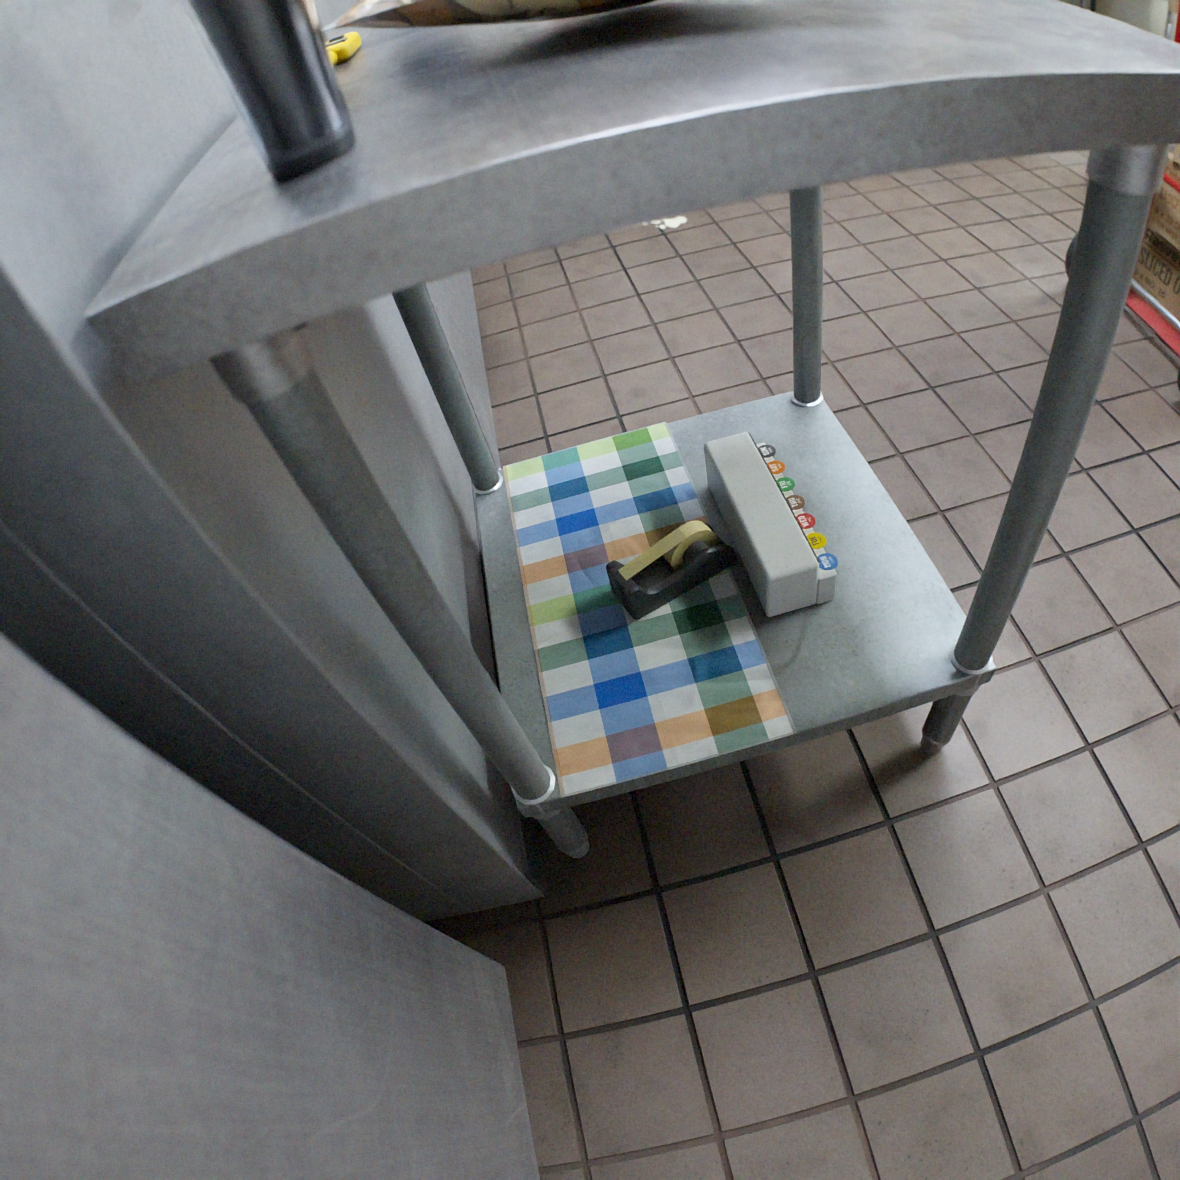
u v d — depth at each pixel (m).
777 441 1.016
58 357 0.260
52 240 0.258
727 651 0.816
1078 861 0.785
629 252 1.955
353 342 0.739
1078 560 1.059
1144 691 0.899
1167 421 1.202
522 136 0.271
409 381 0.985
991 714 0.939
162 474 0.323
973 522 1.151
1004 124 0.268
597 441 1.087
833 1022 0.743
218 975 0.278
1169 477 1.122
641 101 0.276
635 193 0.275
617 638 0.857
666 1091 0.730
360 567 0.445
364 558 0.436
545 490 1.041
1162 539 1.046
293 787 0.567
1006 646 0.998
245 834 0.341
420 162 0.275
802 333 0.958
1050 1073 0.640
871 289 1.635
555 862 0.938
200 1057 0.243
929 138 0.272
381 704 0.545
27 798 0.208
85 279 0.282
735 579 0.879
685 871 0.898
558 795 0.747
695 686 0.796
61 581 0.354
